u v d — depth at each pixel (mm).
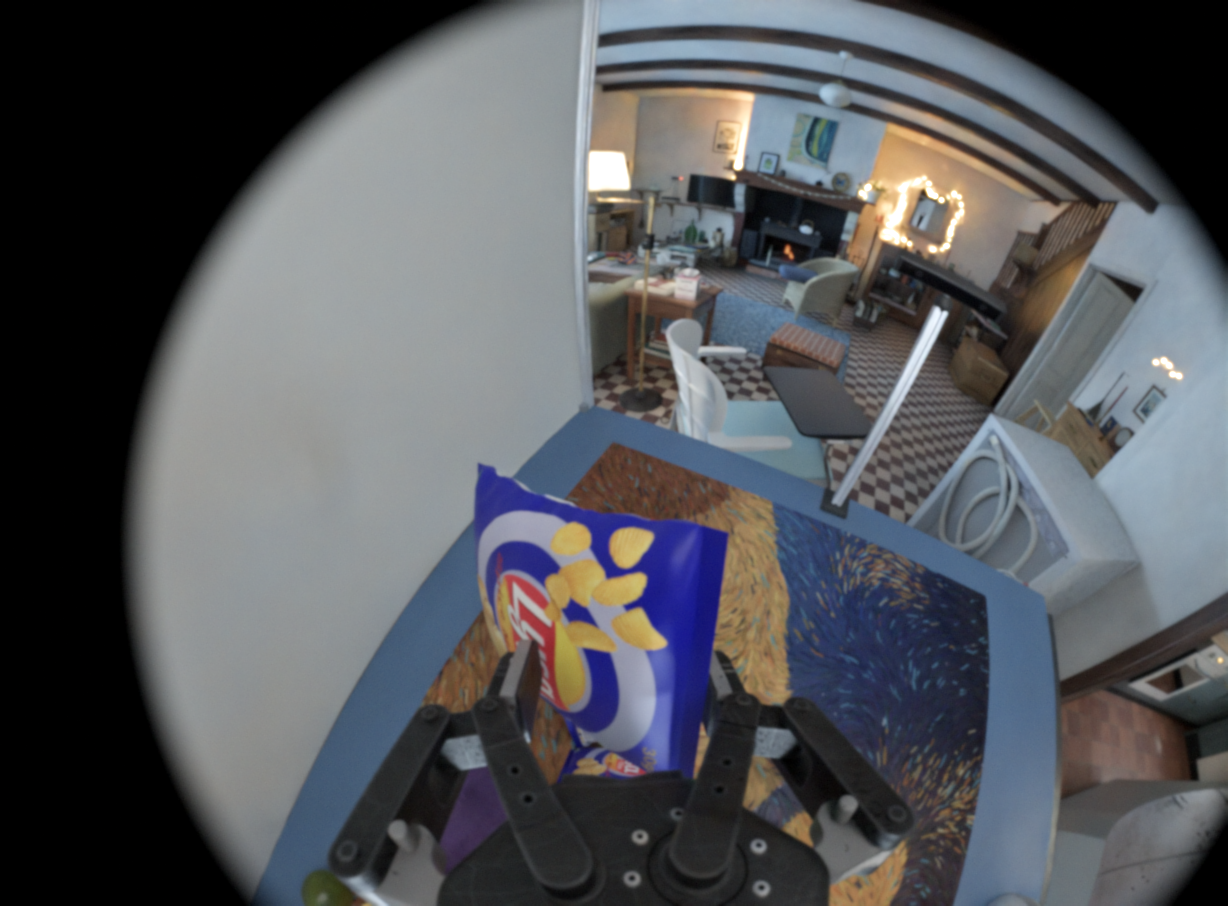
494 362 485
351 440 295
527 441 668
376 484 358
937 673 554
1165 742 1126
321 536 288
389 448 360
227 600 166
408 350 323
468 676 442
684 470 735
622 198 4151
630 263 2777
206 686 134
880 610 614
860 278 4104
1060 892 498
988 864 347
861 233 3833
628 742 131
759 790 423
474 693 431
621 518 118
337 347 226
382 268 227
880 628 593
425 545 490
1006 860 347
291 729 252
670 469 731
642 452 748
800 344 2114
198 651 129
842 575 646
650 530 111
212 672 144
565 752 415
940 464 2258
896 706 513
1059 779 434
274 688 229
